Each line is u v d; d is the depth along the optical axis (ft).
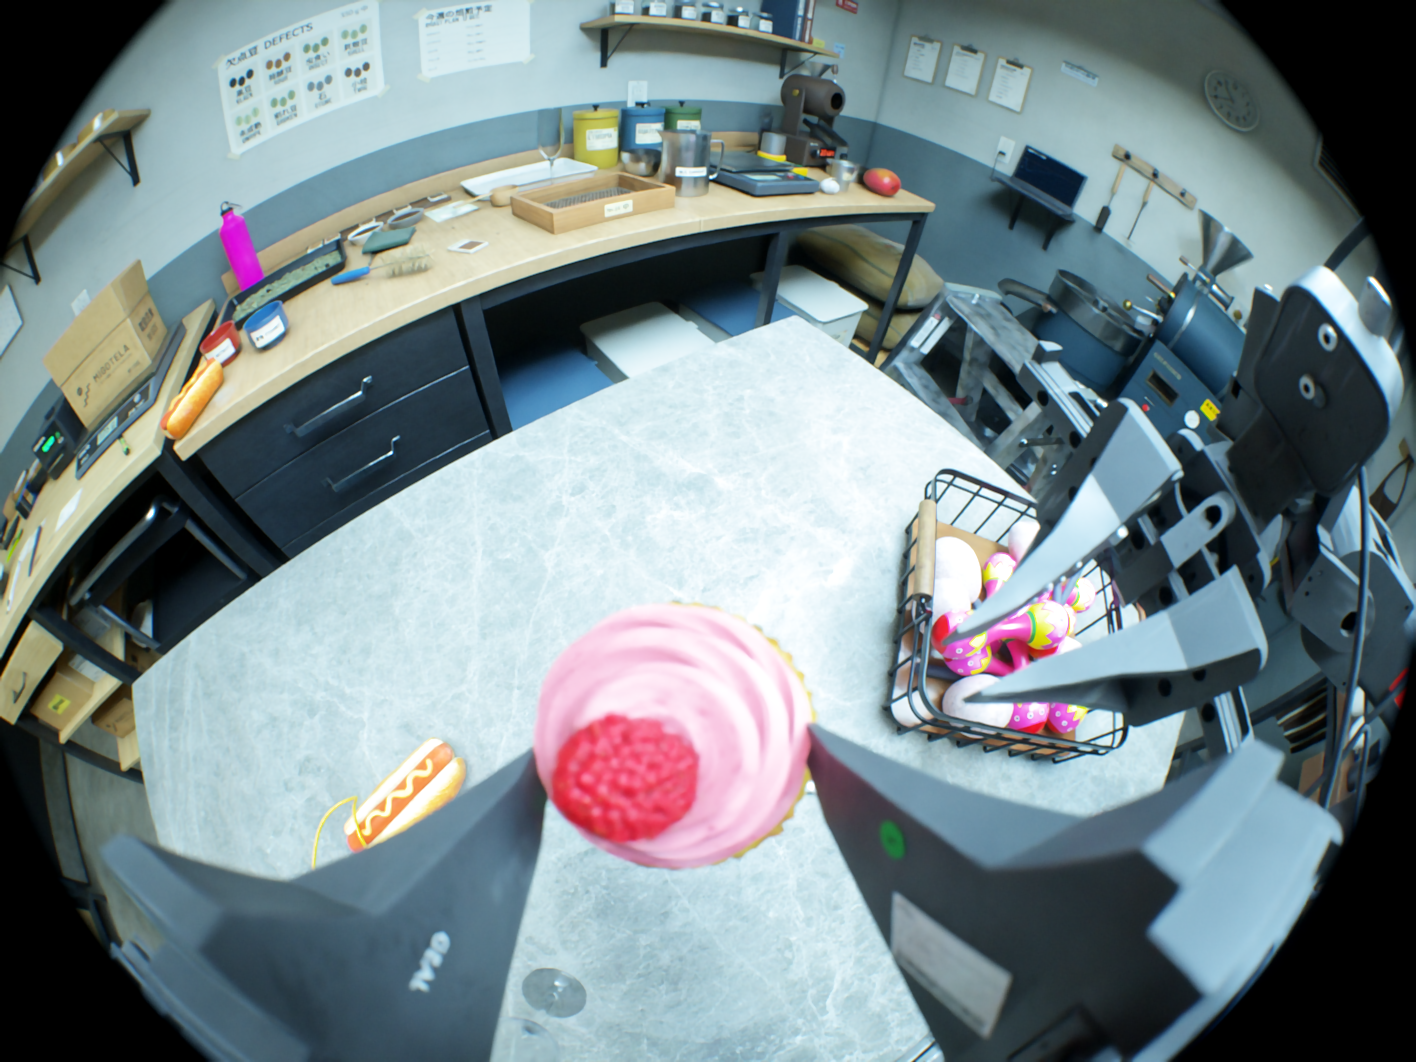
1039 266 4.659
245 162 1.563
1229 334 2.070
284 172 1.907
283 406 1.649
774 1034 0.687
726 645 0.280
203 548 2.410
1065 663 0.241
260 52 0.906
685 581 1.590
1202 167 1.706
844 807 0.217
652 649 0.253
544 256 2.104
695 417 2.071
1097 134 2.732
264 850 0.777
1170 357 2.751
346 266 2.163
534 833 0.228
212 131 1.111
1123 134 2.416
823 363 2.415
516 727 1.245
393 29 1.562
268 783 0.936
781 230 3.070
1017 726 1.036
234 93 1.018
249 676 1.145
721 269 6.042
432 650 1.353
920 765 1.232
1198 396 2.602
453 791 1.025
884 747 1.272
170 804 0.685
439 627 1.404
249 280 2.021
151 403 1.260
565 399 3.647
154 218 1.152
